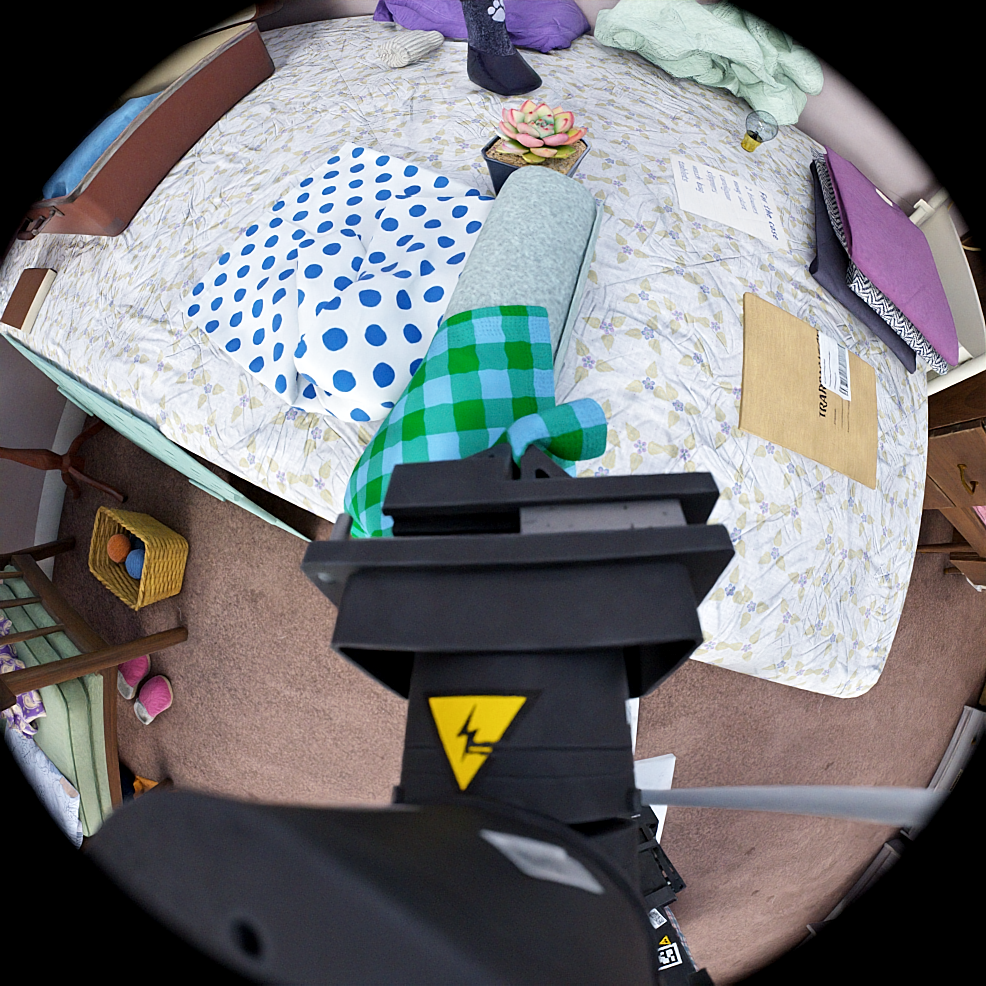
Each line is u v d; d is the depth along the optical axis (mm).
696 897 759
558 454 158
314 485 286
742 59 228
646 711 812
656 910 195
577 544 82
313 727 795
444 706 71
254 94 315
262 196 299
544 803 54
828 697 816
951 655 827
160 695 741
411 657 129
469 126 306
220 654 801
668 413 286
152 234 294
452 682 74
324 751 790
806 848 769
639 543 80
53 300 288
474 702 69
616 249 296
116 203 251
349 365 230
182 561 793
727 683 818
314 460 283
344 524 100
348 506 258
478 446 204
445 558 84
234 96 294
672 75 327
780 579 279
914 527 286
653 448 284
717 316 293
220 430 283
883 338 280
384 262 280
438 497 96
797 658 277
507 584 82
